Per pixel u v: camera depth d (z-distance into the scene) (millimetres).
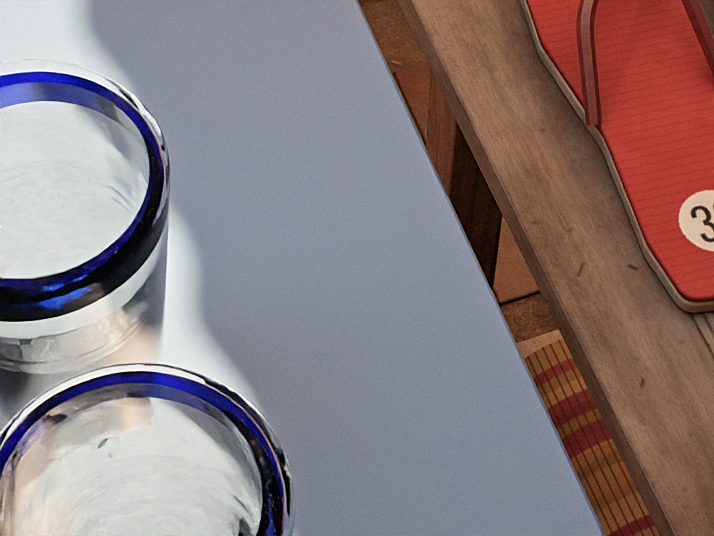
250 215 765
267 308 743
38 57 803
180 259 754
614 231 946
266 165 777
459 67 996
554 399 1255
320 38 810
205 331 738
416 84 1722
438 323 741
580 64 958
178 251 756
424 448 714
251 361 732
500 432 717
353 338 737
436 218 765
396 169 777
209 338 736
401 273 752
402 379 728
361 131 786
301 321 741
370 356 733
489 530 697
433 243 759
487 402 724
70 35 809
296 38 810
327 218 765
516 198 955
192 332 738
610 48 984
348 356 733
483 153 974
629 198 939
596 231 946
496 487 706
